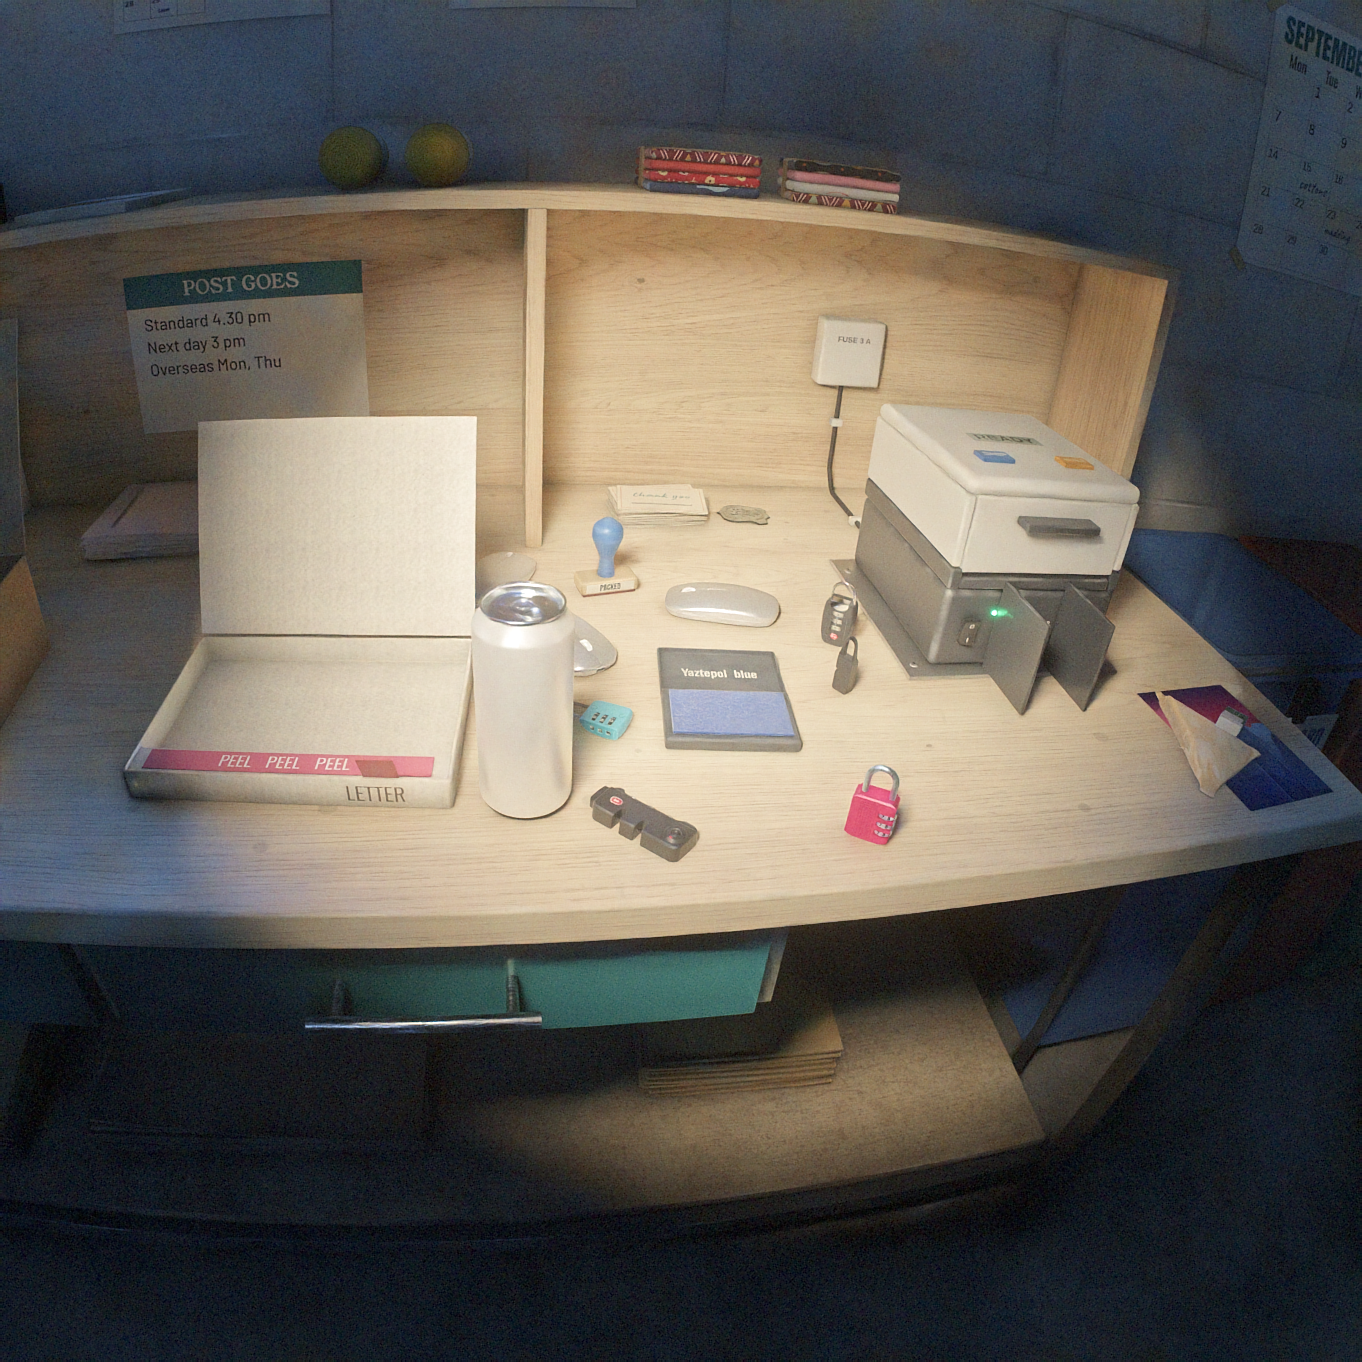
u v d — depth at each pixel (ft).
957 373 3.678
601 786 2.152
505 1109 3.755
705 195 2.715
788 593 3.036
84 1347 3.006
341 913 1.767
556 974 2.090
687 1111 3.795
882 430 2.911
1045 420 3.842
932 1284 3.616
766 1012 3.940
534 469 3.073
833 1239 3.842
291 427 2.373
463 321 3.334
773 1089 3.903
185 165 2.873
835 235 3.303
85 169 2.799
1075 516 2.433
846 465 3.868
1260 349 3.778
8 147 2.679
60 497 3.455
